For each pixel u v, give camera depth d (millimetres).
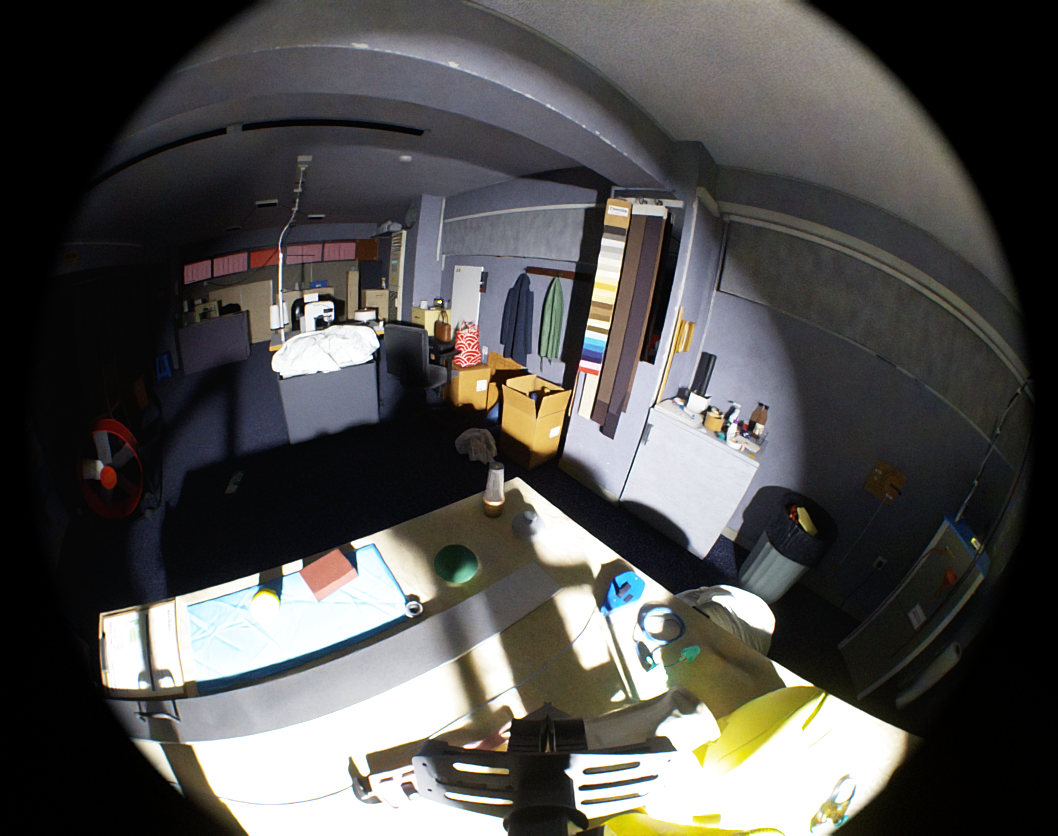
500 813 78
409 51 344
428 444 2443
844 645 820
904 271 588
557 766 95
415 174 2287
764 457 1583
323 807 104
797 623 1139
